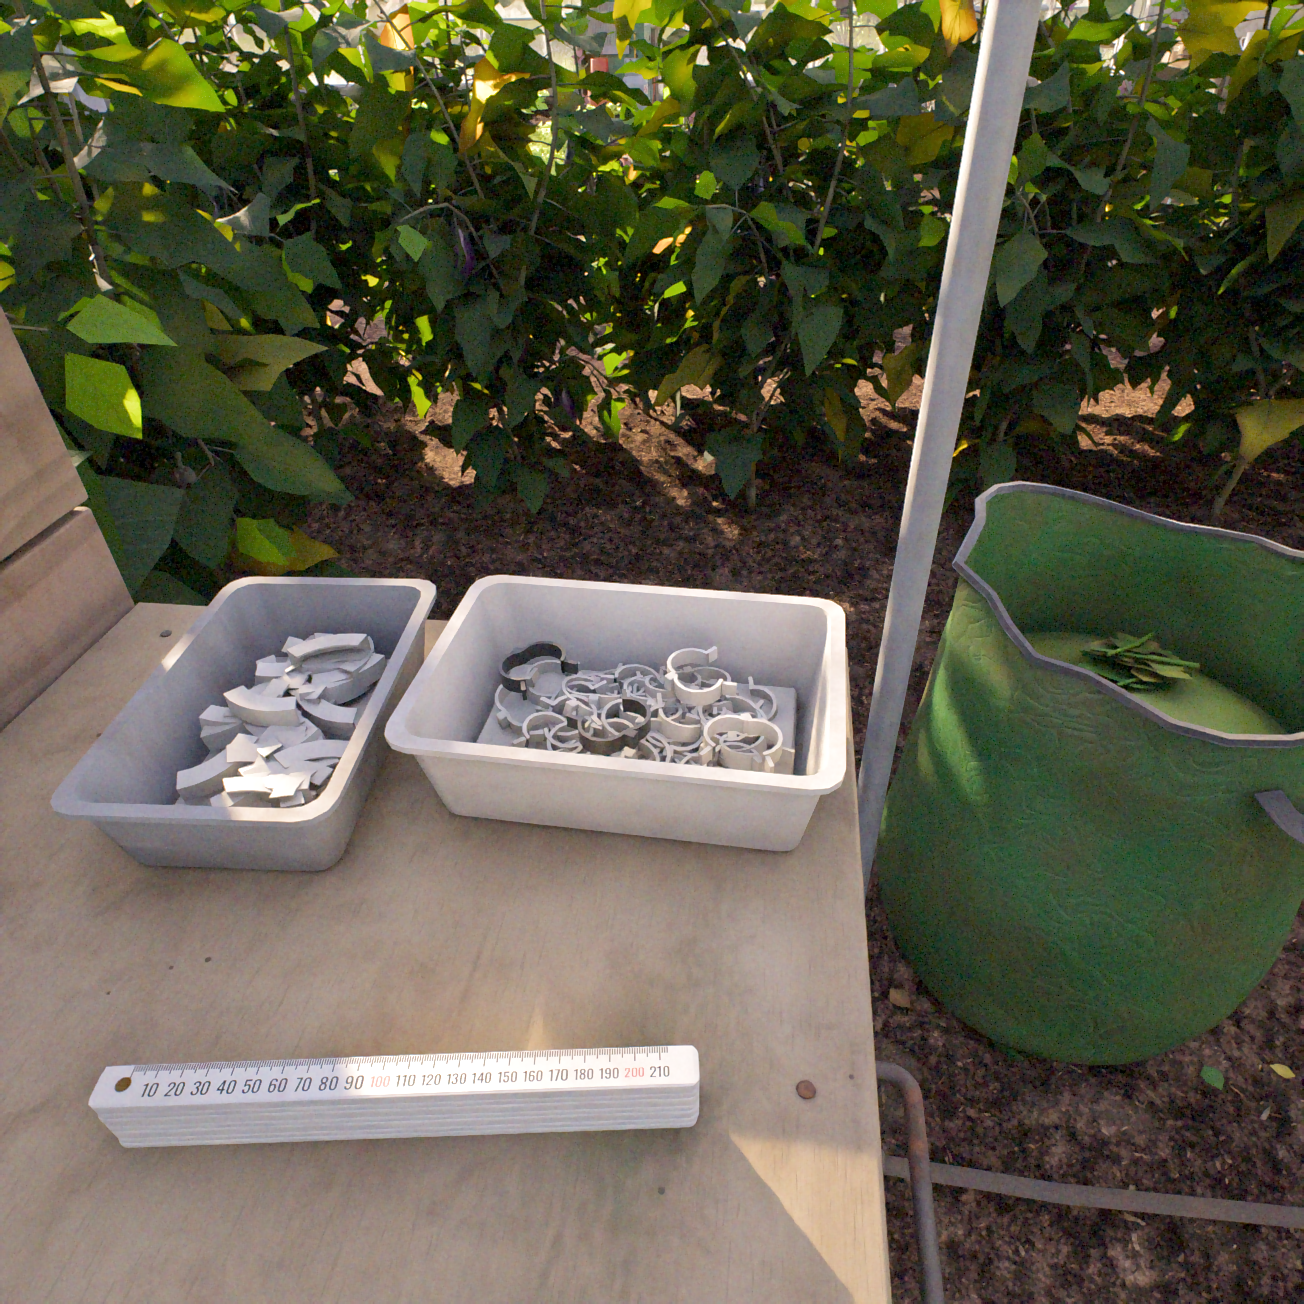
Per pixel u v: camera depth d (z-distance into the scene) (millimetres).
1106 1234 1053
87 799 438
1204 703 1077
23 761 535
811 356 1928
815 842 473
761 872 457
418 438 2797
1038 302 1797
